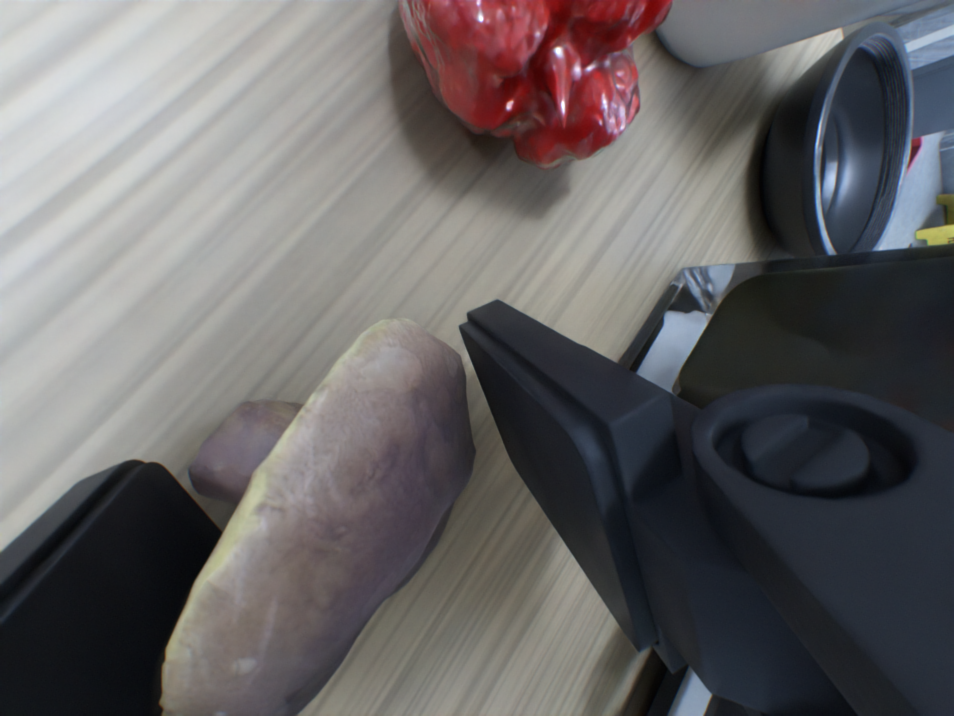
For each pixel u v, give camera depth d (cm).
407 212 8.2
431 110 8.2
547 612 12.0
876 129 16.3
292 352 7.4
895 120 15.9
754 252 15.6
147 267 6.2
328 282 7.6
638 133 11.4
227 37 6.4
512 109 6.5
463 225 8.9
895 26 91.2
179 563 5.1
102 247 5.9
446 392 5.2
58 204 5.6
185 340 6.6
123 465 5.2
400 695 9.7
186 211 6.3
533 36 5.5
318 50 7.0
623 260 11.8
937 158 248.4
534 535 11.3
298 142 7.0
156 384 6.4
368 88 7.5
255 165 6.7
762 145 14.8
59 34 5.5
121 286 6.1
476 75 5.8
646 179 11.8
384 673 9.3
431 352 5.2
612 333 11.9
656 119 11.7
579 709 13.5
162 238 6.2
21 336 5.6
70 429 6.0
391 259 8.2
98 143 5.8
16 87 5.4
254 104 6.6
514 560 11.0
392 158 7.9
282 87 6.8
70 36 5.5
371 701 9.3
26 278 5.6
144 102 6.0
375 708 9.3
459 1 5.3
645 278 12.4
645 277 12.4
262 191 6.8
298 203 7.1
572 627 12.7
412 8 5.8
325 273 7.5
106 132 5.8
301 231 7.2
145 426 6.4
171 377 6.5
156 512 5.1
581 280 11.0
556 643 12.4
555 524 5.6
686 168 12.7
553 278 10.5
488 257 9.4
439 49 5.9
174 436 6.6
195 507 5.8
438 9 5.4
